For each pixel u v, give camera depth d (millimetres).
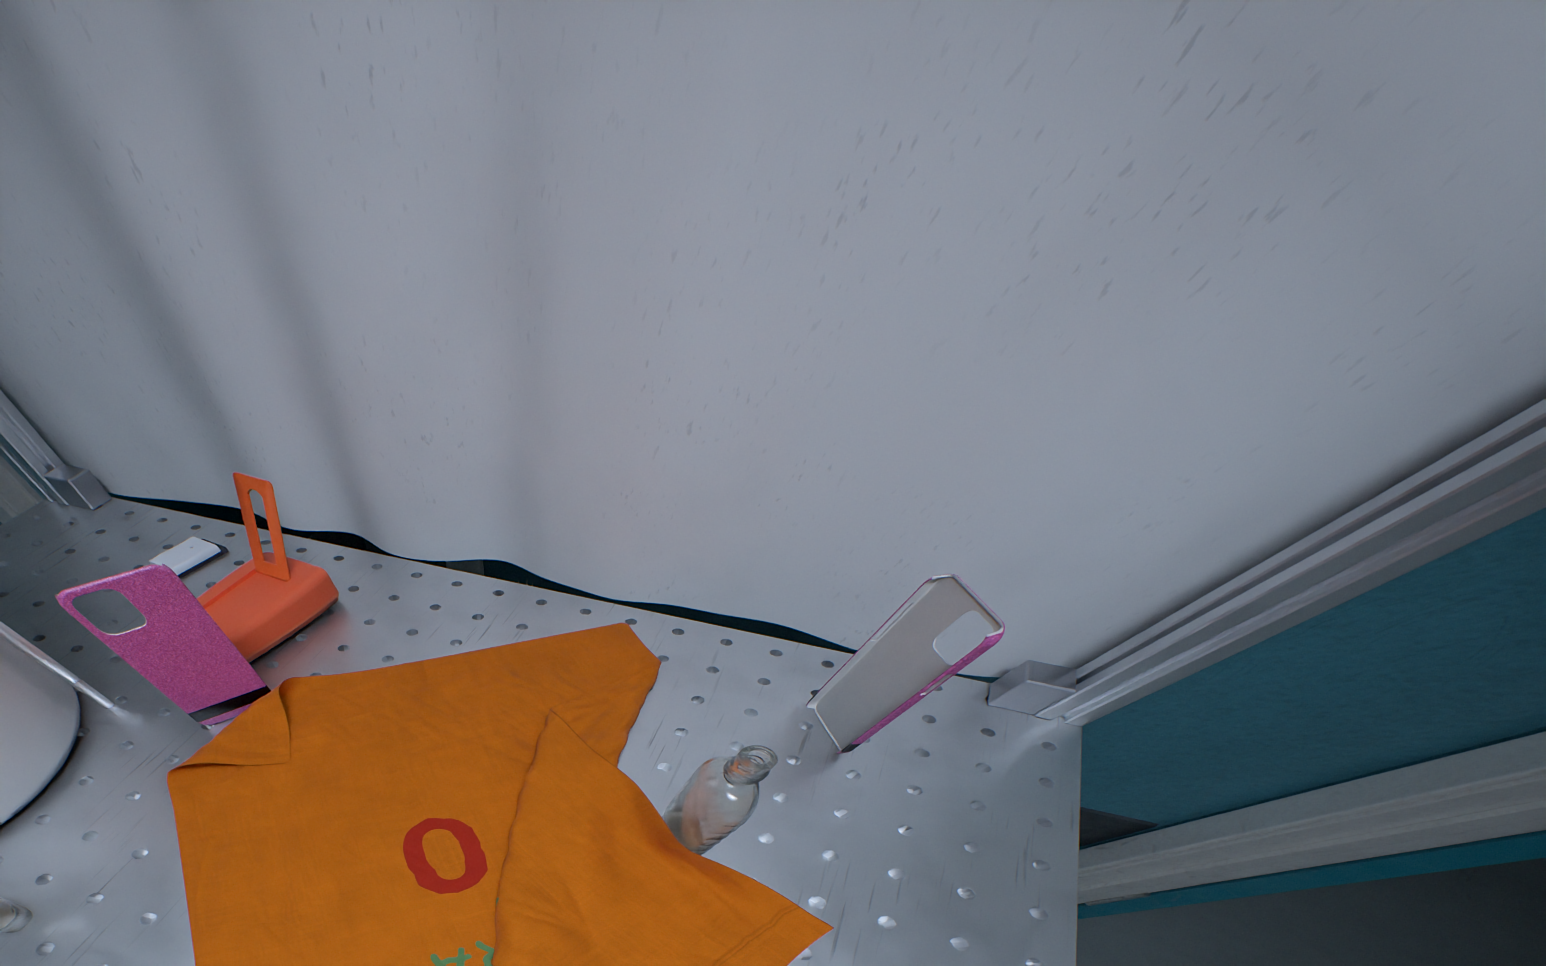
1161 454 276
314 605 466
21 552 542
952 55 199
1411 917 1141
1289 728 586
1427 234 196
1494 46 165
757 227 252
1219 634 324
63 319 428
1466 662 473
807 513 376
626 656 456
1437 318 213
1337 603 284
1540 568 398
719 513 395
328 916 342
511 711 426
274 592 444
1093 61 192
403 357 361
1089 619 374
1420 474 247
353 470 462
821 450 336
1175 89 192
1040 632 390
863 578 404
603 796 369
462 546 512
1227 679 554
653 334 301
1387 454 258
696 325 291
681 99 224
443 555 521
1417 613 449
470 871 357
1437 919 1138
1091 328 249
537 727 418
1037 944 330
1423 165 185
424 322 342
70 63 277
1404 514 245
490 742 411
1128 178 212
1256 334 231
